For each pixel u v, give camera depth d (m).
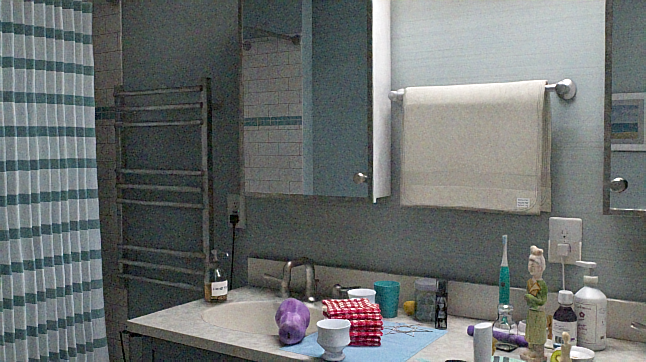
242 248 2.291
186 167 2.423
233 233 2.284
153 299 2.563
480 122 1.699
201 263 2.406
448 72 1.833
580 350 1.468
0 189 2.169
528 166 1.635
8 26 2.170
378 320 1.573
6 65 2.180
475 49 1.786
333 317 1.575
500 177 1.678
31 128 2.254
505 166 1.668
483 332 1.256
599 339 1.506
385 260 1.977
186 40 2.391
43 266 2.284
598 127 1.620
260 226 2.241
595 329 1.505
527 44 1.707
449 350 1.532
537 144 1.621
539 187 1.627
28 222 2.243
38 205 2.270
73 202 2.410
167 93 2.334
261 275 2.223
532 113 1.621
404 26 1.901
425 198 1.794
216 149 2.335
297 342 1.601
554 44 1.669
